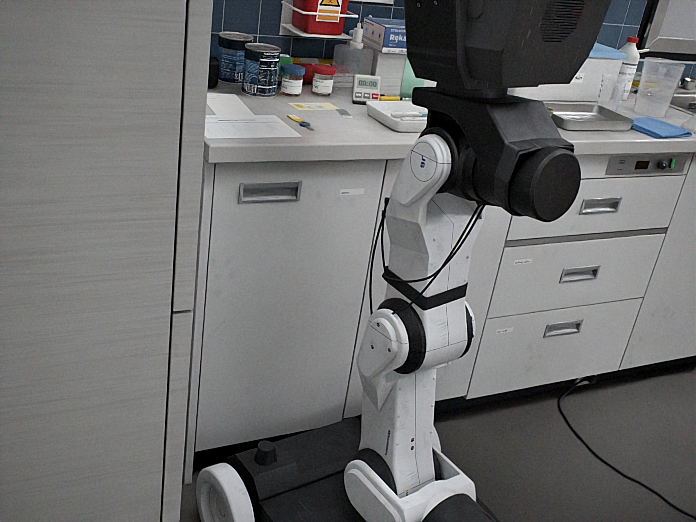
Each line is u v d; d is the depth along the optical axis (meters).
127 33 0.536
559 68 1.180
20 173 0.547
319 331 1.877
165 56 0.555
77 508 0.701
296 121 1.743
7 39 0.505
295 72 1.902
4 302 0.584
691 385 2.669
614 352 2.447
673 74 2.822
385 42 1.981
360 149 1.671
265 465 1.694
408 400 1.512
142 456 0.707
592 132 2.040
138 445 0.700
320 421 2.015
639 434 2.366
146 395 0.679
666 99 2.676
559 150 1.148
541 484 2.094
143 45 0.545
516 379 2.293
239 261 1.688
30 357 0.614
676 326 2.533
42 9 0.507
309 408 1.977
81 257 0.595
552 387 2.505
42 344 0.614
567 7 1.114
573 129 2.023
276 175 1.633
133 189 0.589
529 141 1.172
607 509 2.041
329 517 1.642
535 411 2.399
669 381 2.673
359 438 1.857
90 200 0.578
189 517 1.814
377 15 2.202
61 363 0.629
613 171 2.074
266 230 1.683
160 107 0.570
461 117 1.222
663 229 2.284
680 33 3.112
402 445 1.532
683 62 2.829
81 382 0.645
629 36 2.430
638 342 2.480
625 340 2.444
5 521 0.673
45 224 0.571
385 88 2.058
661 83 2.571
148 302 0.638
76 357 0.632
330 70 1.952
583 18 1.146
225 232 1.640
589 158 2.015
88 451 0.679
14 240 0.567
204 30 0.560
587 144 1.961
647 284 2.364
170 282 0.639
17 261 0.575
